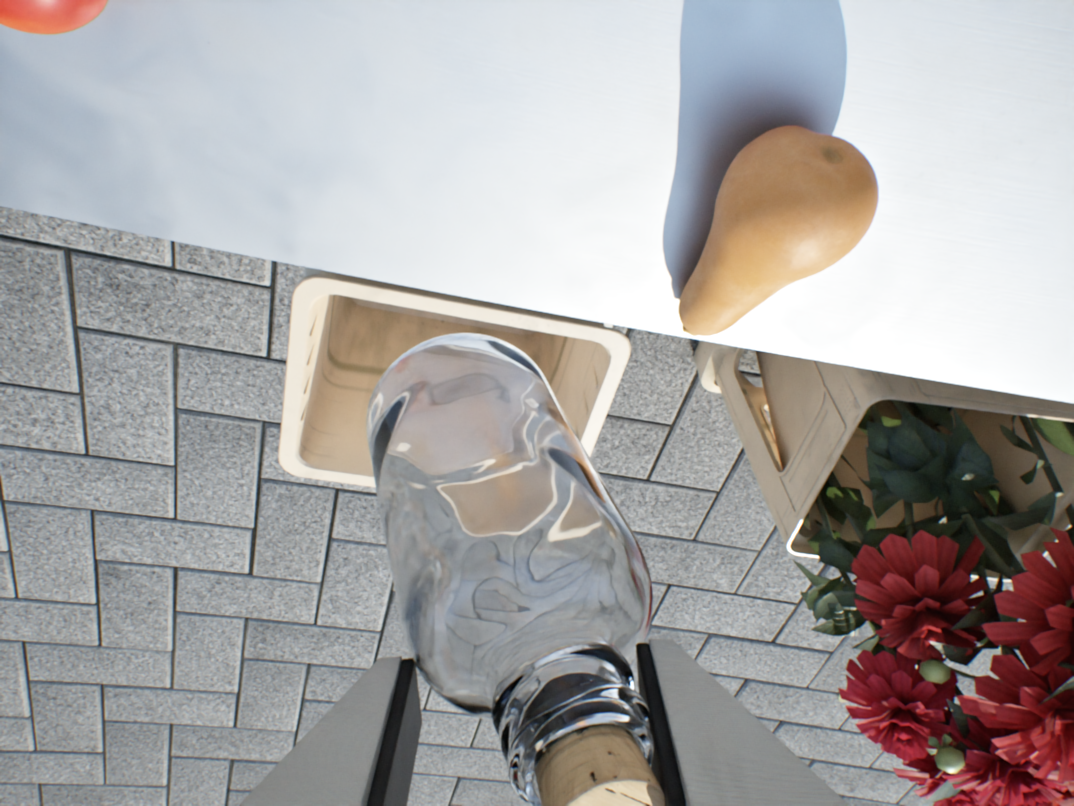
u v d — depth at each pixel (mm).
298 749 120
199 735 1737
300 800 110
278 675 1623
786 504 919
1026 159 444
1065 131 436
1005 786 700
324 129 425
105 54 404
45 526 1360
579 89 415
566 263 473
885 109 425
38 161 435
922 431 753
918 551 688
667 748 116
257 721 1714
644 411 1240
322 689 1656
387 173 439
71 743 1732
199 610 1500
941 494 754
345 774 114
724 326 461
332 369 862
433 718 1728
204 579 1450
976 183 451
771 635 1577
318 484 1319
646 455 1294
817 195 383
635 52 405
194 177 440
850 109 425
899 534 744
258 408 1223
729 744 113
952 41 408
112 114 421
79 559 1409
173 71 408
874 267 479
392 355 901
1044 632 623
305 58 404
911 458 755
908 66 414
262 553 1413
